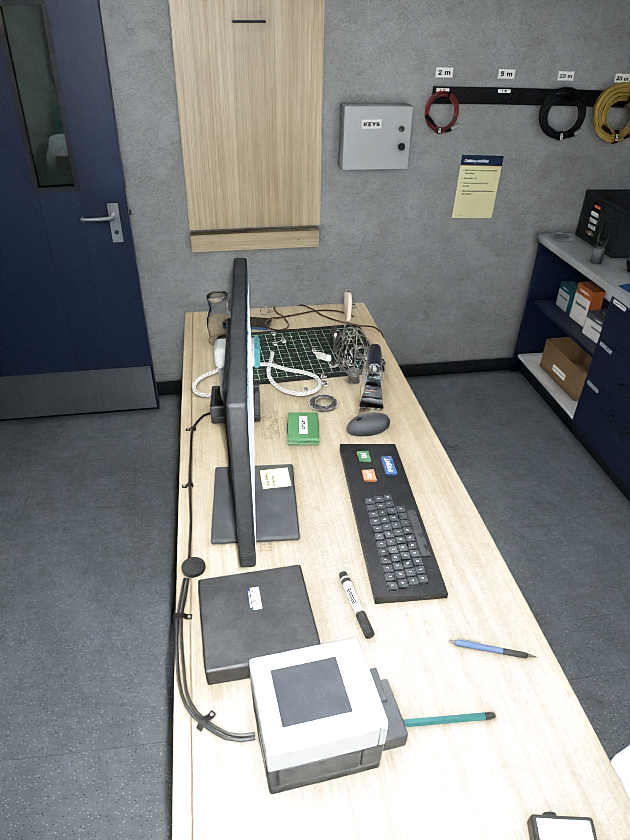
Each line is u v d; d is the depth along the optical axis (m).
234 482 0.832
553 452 2.842
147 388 3.008
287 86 2.375
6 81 2.142
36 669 1.884
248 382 0.908
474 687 0.892
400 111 2.481
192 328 1.856
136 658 1.927
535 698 0.877
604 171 2.863
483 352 3.386
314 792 0.768
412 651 0.943
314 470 1.304
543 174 2.828
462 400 3.202
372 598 1.027
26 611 2.065
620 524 2.449
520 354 3.386
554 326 3.317
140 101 2.388
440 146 2.680
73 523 2.421
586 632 2.022
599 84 2.617
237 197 2.598
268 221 2.680
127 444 2.855
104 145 2.329
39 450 2.807
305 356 1.709
